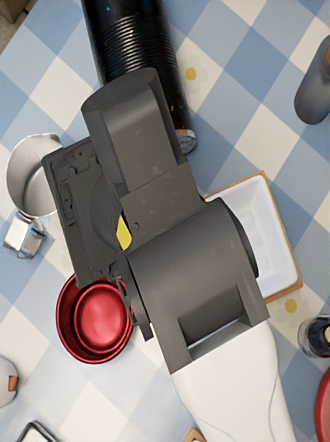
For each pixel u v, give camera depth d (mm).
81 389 795
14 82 853
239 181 792
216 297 385
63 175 528
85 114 436
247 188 783
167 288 384
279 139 837
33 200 829
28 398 794
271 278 781
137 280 387
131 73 465
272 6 863
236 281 385
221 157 834
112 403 792
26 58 858
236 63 853
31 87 852
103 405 791
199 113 843
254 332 384
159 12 778
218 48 856
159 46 762
